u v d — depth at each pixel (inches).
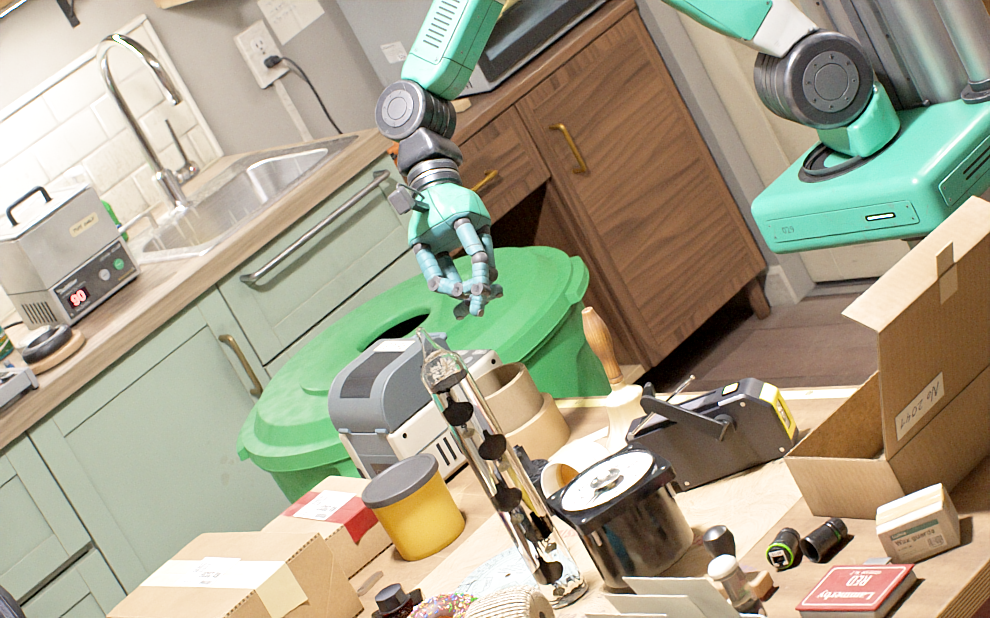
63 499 173.19
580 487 103.20
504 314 157.19
